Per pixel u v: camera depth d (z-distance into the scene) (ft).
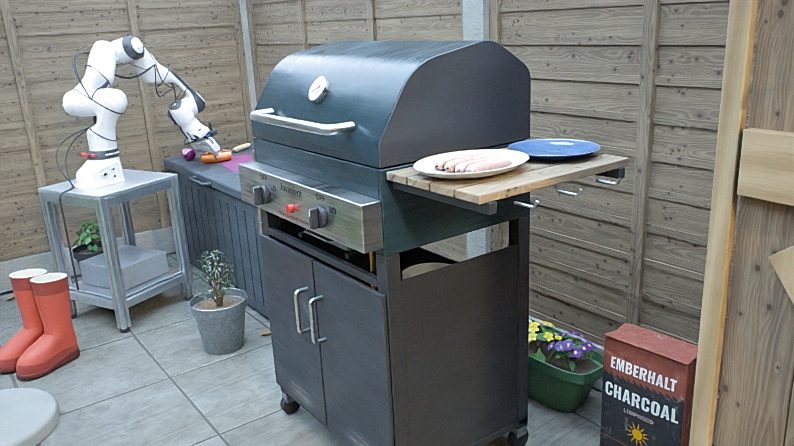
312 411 6.484
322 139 5.301
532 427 6.752
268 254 6.536
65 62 10.888
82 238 10.864
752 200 3.060
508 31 7.378
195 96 10.673
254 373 8.065
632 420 6.010
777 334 3.078
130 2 11.220
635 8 6.090
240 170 6.305
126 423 7.171
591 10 6.467
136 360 8.533
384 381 5.230
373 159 4.774
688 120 5.893
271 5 11.637
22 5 10.377
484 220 5.446
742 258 3.158
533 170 4.590
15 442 6.681
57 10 10.661
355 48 5.937
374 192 4.855
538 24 7.022
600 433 6.353
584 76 6.679
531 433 6.657
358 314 5.337
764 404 3.203
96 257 9.903
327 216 5.123
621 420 6.111
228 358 8.473
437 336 5.428
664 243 6.371
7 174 10.736
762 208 3.025
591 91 6.673
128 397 7.679
